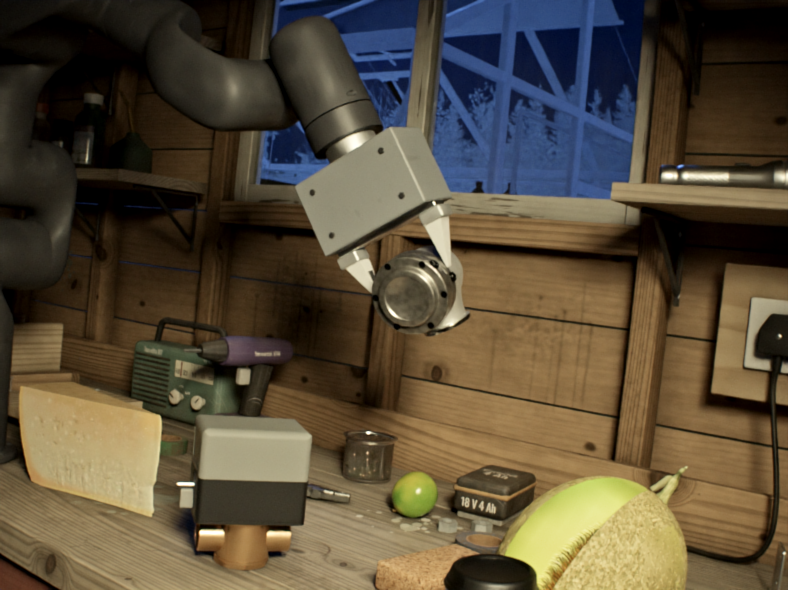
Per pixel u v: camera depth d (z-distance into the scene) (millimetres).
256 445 806
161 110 1788
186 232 1721
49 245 1134
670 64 1100
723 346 1029
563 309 1228
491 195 1290
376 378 1366
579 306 1213
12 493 966
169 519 947
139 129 1830
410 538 973
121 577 765
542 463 1166
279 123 917
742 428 1070
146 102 1820
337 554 896
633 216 1155
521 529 659
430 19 1369
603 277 1193
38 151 1103
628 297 1170
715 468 1088
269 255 1580
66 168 1137
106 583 764
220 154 1605
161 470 1147
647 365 1105
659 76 1109
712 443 1092
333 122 837
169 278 1747
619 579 602
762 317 993
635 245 1121
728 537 1011
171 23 893
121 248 1849
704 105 1115
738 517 1006
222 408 1421
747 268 1015
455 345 1333
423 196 808
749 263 1074
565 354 1223
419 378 1373
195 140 1718
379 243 1430
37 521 884
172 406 1469
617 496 676
